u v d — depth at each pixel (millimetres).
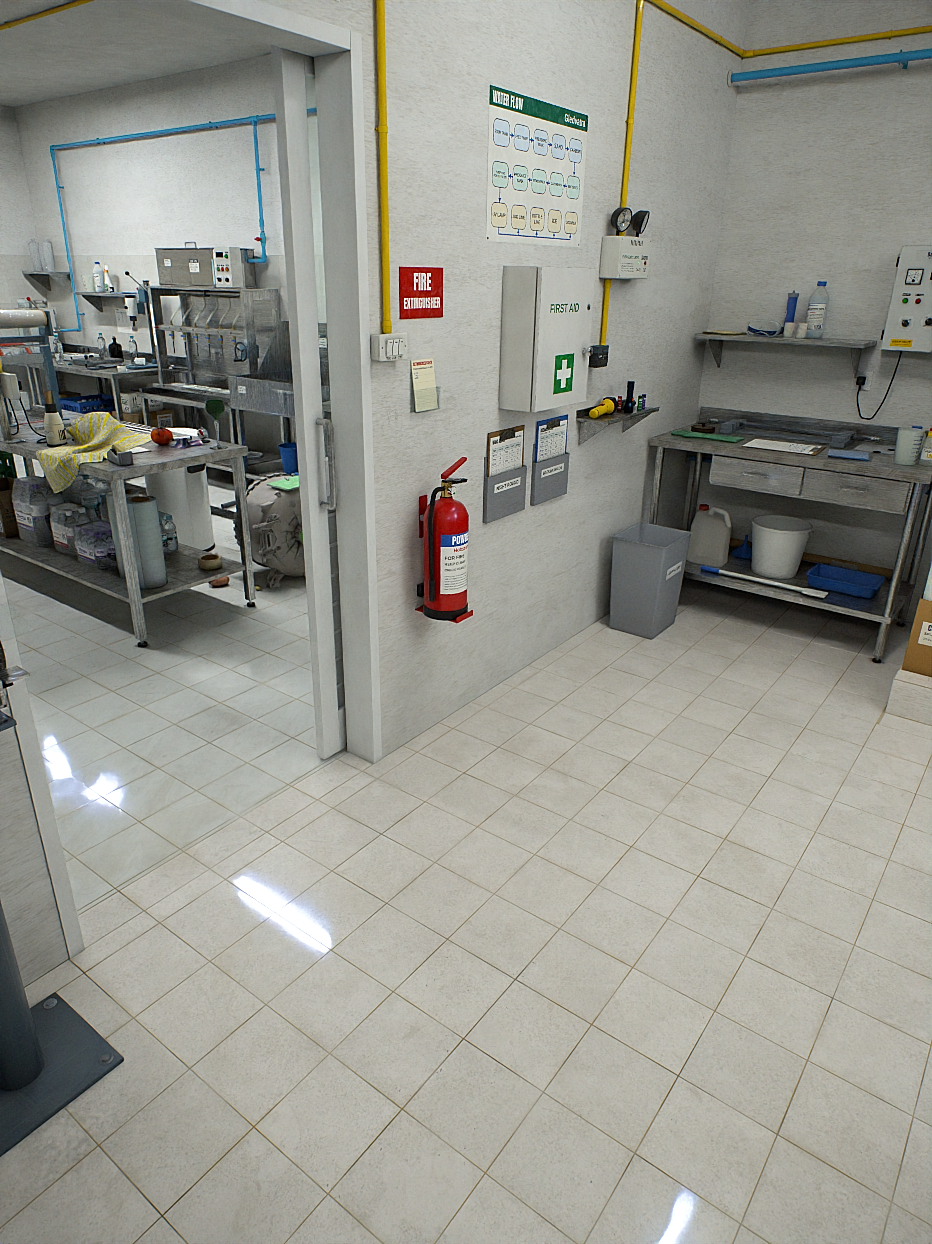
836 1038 1798
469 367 2654
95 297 7215
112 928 2068
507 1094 1664
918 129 3382
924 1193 1495
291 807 2545
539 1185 1499
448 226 2405
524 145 2592
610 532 3829
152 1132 1581
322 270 5588
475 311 2606
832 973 1967
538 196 2719
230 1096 1652
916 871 2311
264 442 6515
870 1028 1824
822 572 3934
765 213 3825
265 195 5695
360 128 2047
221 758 2795
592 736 2963
